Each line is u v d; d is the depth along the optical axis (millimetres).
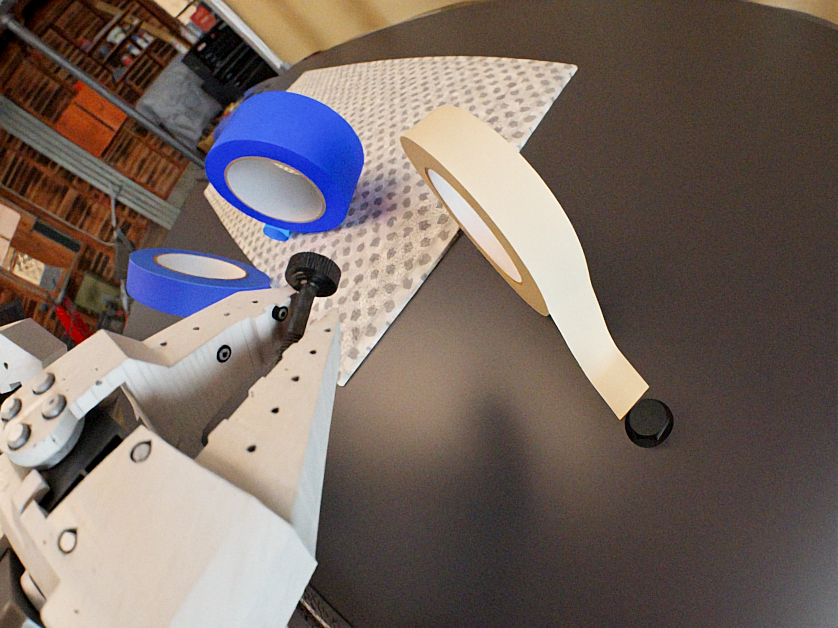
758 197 120
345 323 225
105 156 2228
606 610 98
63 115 1685
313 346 82
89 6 1415
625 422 119
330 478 192
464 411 168
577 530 121
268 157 186
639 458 120
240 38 2173
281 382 69
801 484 73
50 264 2142
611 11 221
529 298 147
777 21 120
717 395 110
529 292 134
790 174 110
